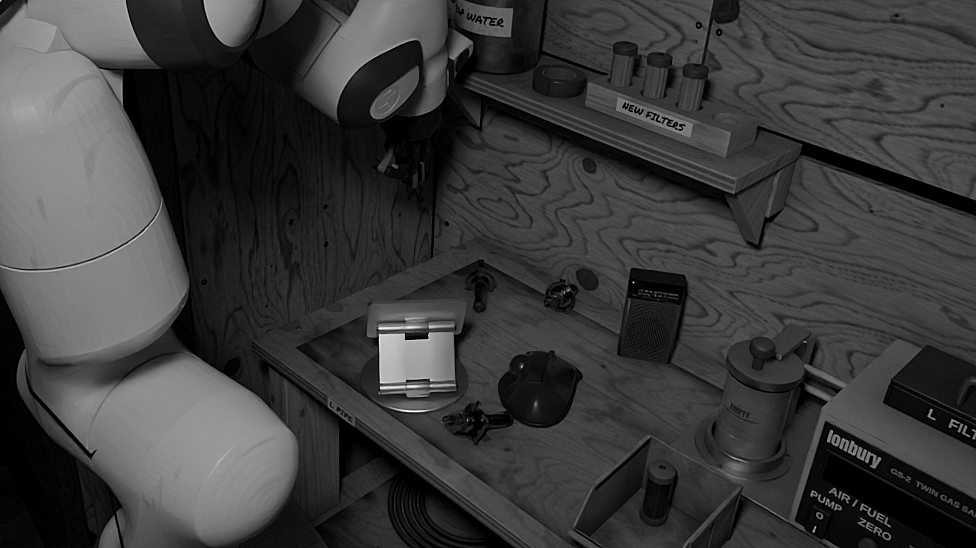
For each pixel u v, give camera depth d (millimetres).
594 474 1069
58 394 686
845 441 932
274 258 1352
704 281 1243
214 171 1220
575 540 985
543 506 1022
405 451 1080
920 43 966
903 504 910
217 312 1316
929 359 974
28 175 539
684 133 1061
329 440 1380
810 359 1175
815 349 1165
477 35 1194
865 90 1019
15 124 527
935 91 971
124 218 582
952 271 1021
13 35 557
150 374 700
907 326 1076
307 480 1380
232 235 1281
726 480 970
